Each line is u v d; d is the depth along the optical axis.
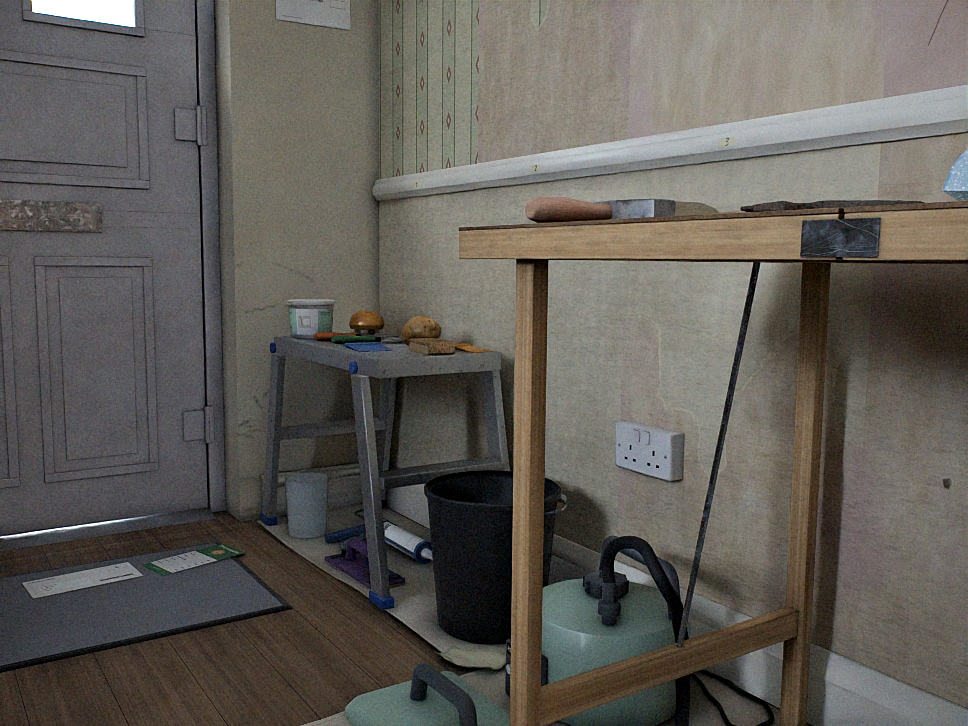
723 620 1.489
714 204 1.474
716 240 0.697
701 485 1.532
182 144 2.308
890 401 1.229
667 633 1.321
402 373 1.797
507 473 1.803
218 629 1.671
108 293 2.240
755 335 1.418
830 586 1.326
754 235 0.666
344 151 2.424
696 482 1.542
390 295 2.469
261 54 2.271
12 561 2.034
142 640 1.615
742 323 1.027
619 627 1.313
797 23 1.321
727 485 1.483
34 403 2.174
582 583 1.462
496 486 1.802
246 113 2.265
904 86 1.188
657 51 1.564
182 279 2.342
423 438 2.354
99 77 2.183
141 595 1.822
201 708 1.376
